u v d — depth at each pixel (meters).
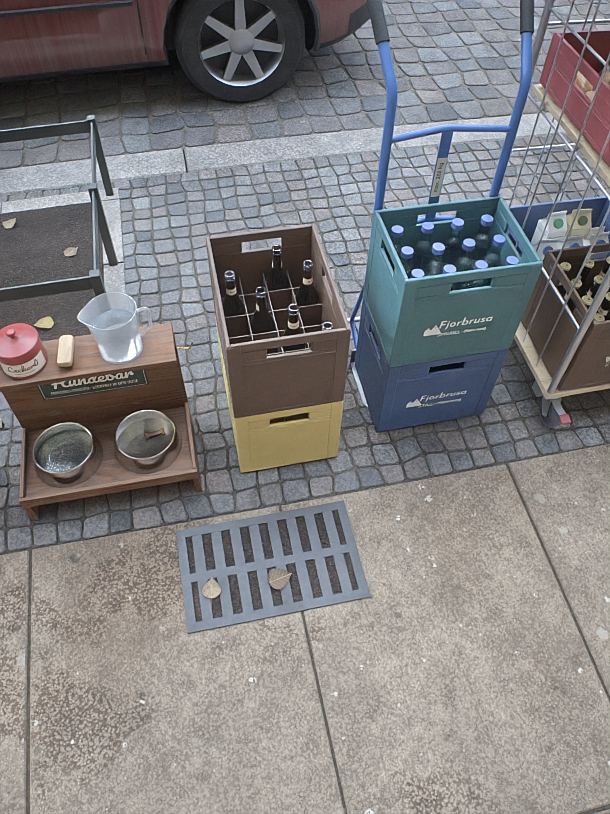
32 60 2.863
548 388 1.954
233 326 1.824
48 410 1.913
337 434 1.938
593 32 1.682
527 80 1.515
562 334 1.890
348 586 1.805
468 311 1.705
